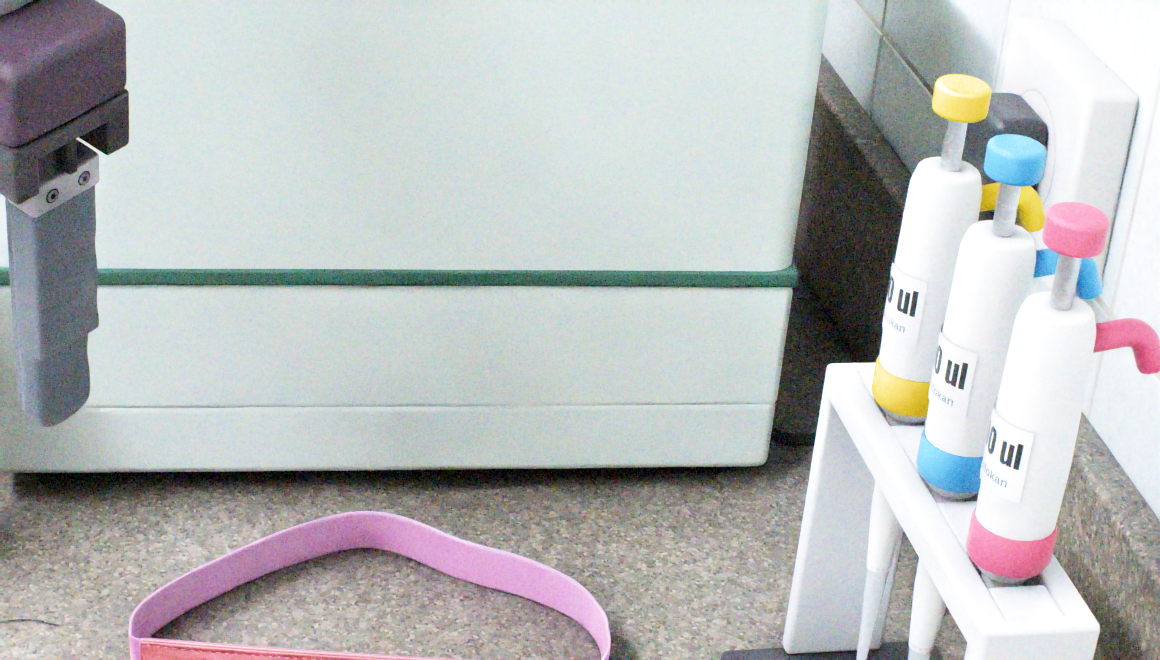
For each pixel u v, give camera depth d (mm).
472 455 978
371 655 839
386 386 954
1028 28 892
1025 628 685
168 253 908
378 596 908
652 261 946
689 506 989
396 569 926
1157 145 824
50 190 675
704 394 982
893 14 1112
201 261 912
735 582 940
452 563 921
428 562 929
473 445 975
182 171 892
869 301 1098
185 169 892
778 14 902
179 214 900
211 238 908
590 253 940
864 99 1158
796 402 1080
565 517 973
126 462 951
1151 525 817
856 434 794
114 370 929
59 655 853
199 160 891
